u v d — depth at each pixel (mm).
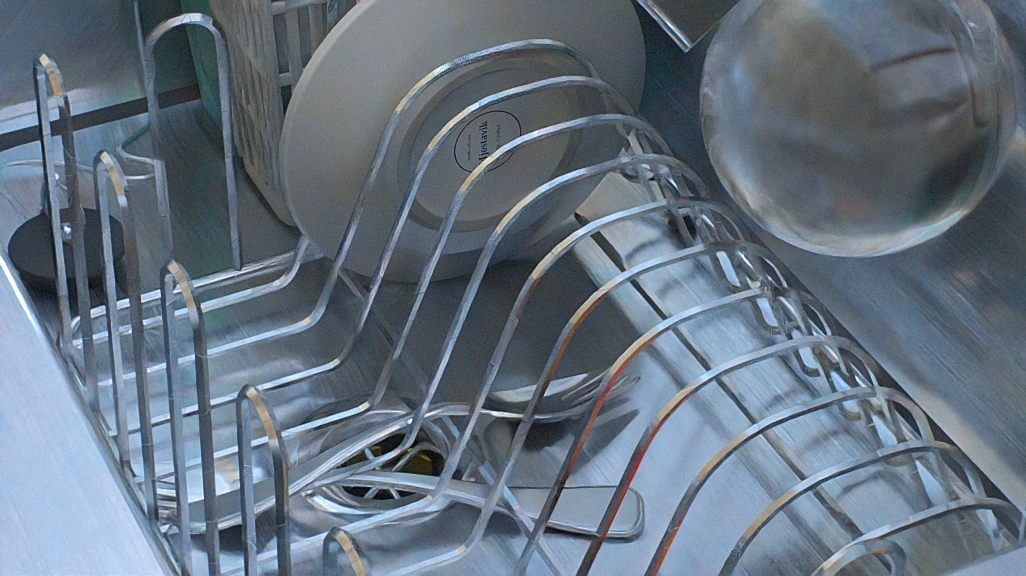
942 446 654
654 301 853
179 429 696
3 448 567
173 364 680
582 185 878
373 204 829
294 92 801
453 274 882
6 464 562
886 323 845
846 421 823
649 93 965
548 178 853
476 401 748
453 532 781
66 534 544
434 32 797
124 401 759
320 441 815
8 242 902
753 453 810
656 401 832
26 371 589
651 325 865
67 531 545
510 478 801
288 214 895
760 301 875
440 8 796
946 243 805
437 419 824
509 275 888
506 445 814
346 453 769
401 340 788
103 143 953
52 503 552
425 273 777
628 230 910
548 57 820
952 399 815
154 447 811
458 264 875
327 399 834
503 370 845
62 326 808
